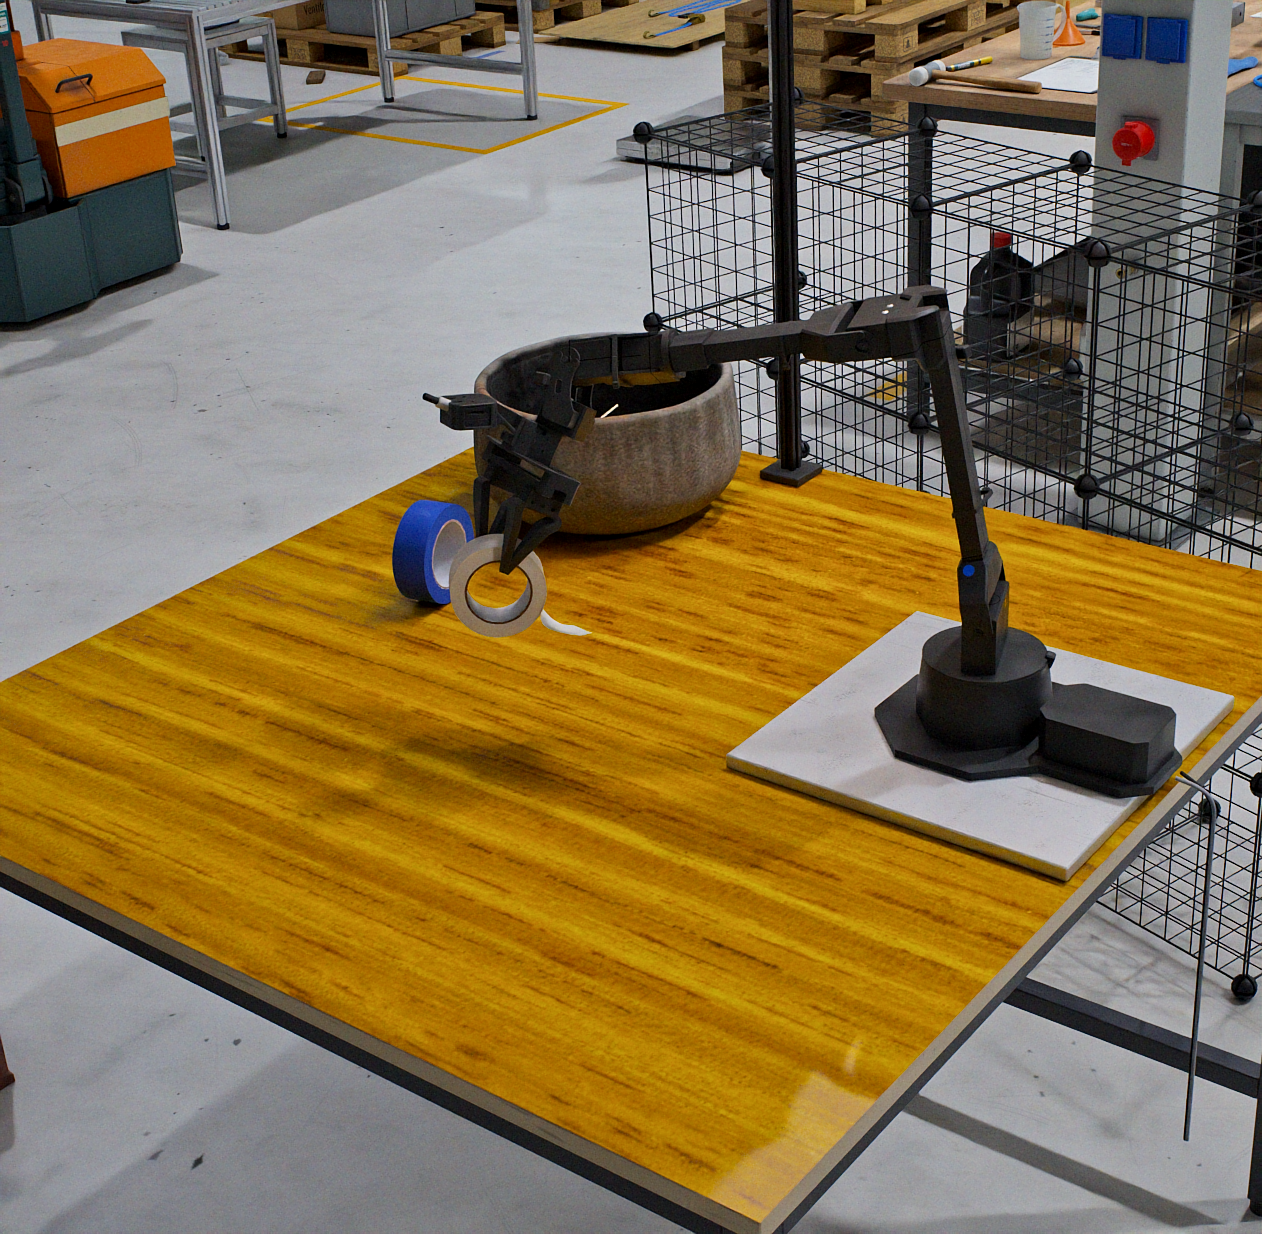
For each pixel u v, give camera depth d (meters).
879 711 2.095
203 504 5.030
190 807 2.045
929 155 4.896
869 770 2.010
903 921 1.811
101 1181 2.882
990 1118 2.904
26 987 3.299
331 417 5.517
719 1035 1.683
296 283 6.613
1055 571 2.418
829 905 1.838
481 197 7.429
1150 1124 2.875
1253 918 3.053
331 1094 3.024
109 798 2.068
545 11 10.045
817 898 1.849
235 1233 2.777
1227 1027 3.055
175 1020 3.201
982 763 1.994
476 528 2.079
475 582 2.473
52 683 2.297
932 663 2.027
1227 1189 2.754
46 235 6.264
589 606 2.400
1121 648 2.240
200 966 1.834
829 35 7.904
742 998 1.725
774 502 2.640
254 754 2.132
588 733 2.135
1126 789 1.939
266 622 2.406
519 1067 1.660
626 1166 1.562
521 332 6.064
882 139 3.537
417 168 7.850
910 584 2.408
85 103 6.350
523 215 7.188
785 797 2.004
